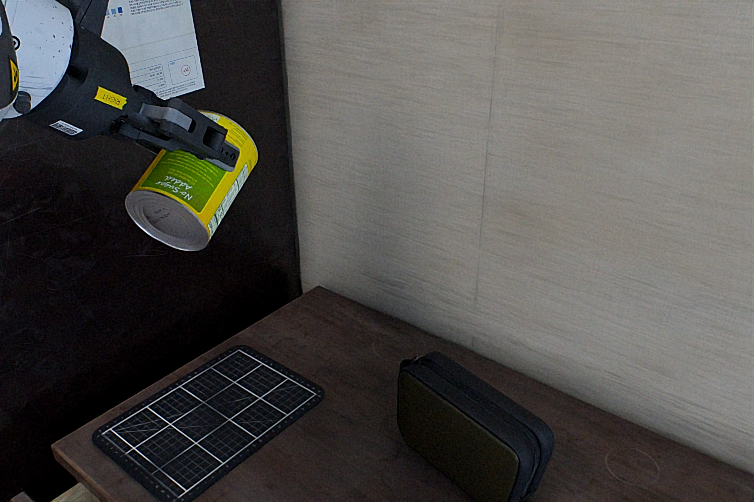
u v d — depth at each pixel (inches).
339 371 34.43
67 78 16.33
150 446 29.56
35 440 31.36
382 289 39.25
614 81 25.92
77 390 32.41
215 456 29.01
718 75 23.52
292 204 41.57
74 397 32.39
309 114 37.51
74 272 30.38
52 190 28.38
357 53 33.59
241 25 33.77
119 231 31.63
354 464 28.70
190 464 28.60
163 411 31.61
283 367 34.58
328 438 30.10
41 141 27.38
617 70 25.69
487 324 35.02
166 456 29.02
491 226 32.40
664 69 24.59
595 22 25.52
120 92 17.63
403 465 28.63
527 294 32.59
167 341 36.10
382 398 32.53
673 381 29.31
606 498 26.99
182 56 31.52
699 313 27.34
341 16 33.34
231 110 34.89
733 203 24.85
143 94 18.35
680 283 27.37
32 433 31.12
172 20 30.53
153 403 32.12
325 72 35.49
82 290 30.98
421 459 28.94
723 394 28.03
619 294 29.36
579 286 30.52
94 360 32.68
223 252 37.47
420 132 32.96
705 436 29.34
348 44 33.74
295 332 37.60
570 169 28.55
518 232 31.52
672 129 25.23
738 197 24.65
